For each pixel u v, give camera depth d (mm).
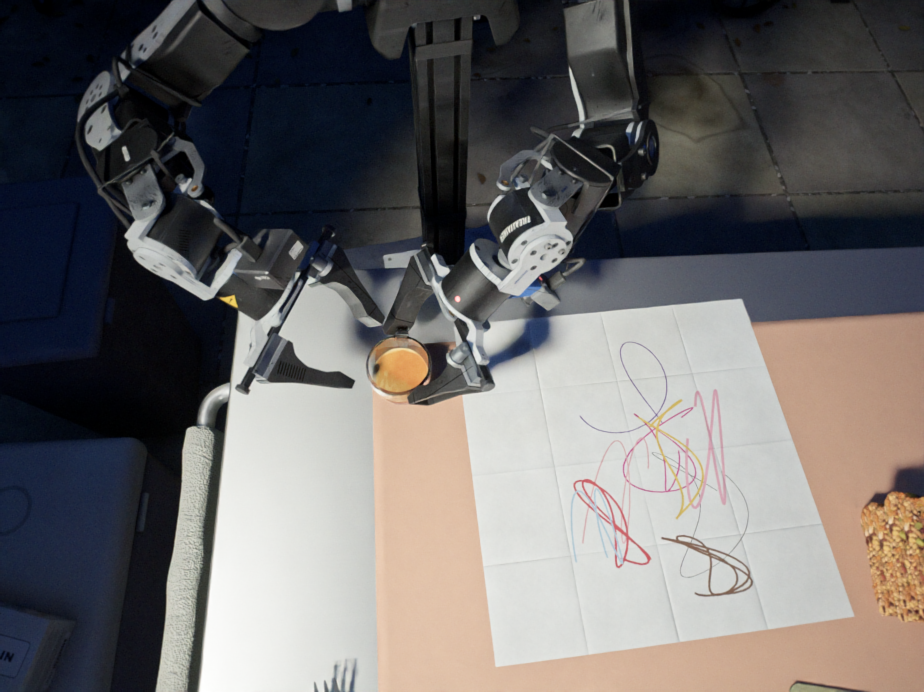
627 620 550
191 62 551
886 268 726
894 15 2337
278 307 515
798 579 567
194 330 1679
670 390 650
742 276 717
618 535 583
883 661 538
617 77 601
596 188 519
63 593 995
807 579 567
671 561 573
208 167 1937
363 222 1849
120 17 2253
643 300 700
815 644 543
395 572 566
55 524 1043
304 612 550
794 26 2292
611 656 537
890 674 533
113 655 997
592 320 686
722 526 588
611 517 591
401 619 548
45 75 2114
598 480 606
